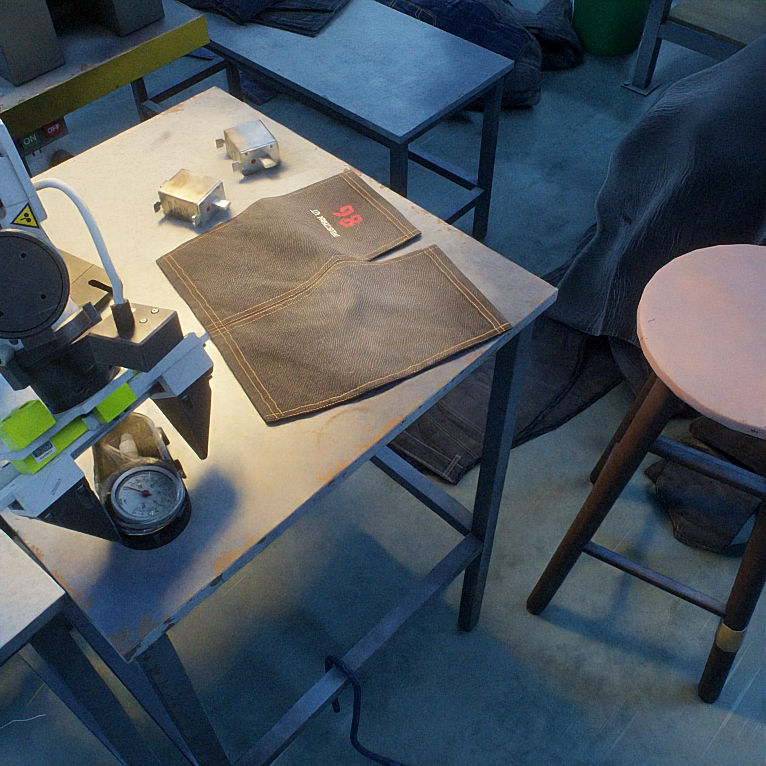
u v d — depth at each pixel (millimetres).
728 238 1529
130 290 813
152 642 604
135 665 1045
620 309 1613
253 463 685
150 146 962
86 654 1359
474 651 1359
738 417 891
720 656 1224
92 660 1353
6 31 977
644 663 1344
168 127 986
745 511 1456
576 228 2016
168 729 996
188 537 642
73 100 1053
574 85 2412
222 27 1753
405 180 1612
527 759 1253
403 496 1544
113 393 584
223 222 872
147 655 634
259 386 733
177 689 703
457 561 1133
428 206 2072
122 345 526
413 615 1092
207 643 1369
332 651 1360
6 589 616
